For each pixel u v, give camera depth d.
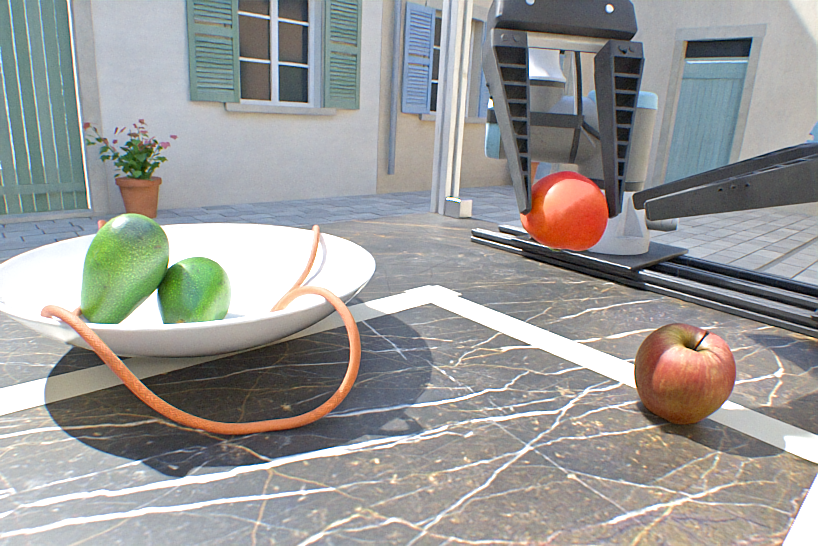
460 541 0.231
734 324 0.518
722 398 0.309
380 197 6.291
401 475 0.273
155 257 0.370
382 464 0.281
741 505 0.260
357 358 0.309
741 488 0.273
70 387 0.335
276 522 0.236
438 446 0.299
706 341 0.320
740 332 0.497
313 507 0.246
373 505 0.250
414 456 0.289
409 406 0.339
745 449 0.308
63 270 0.418
